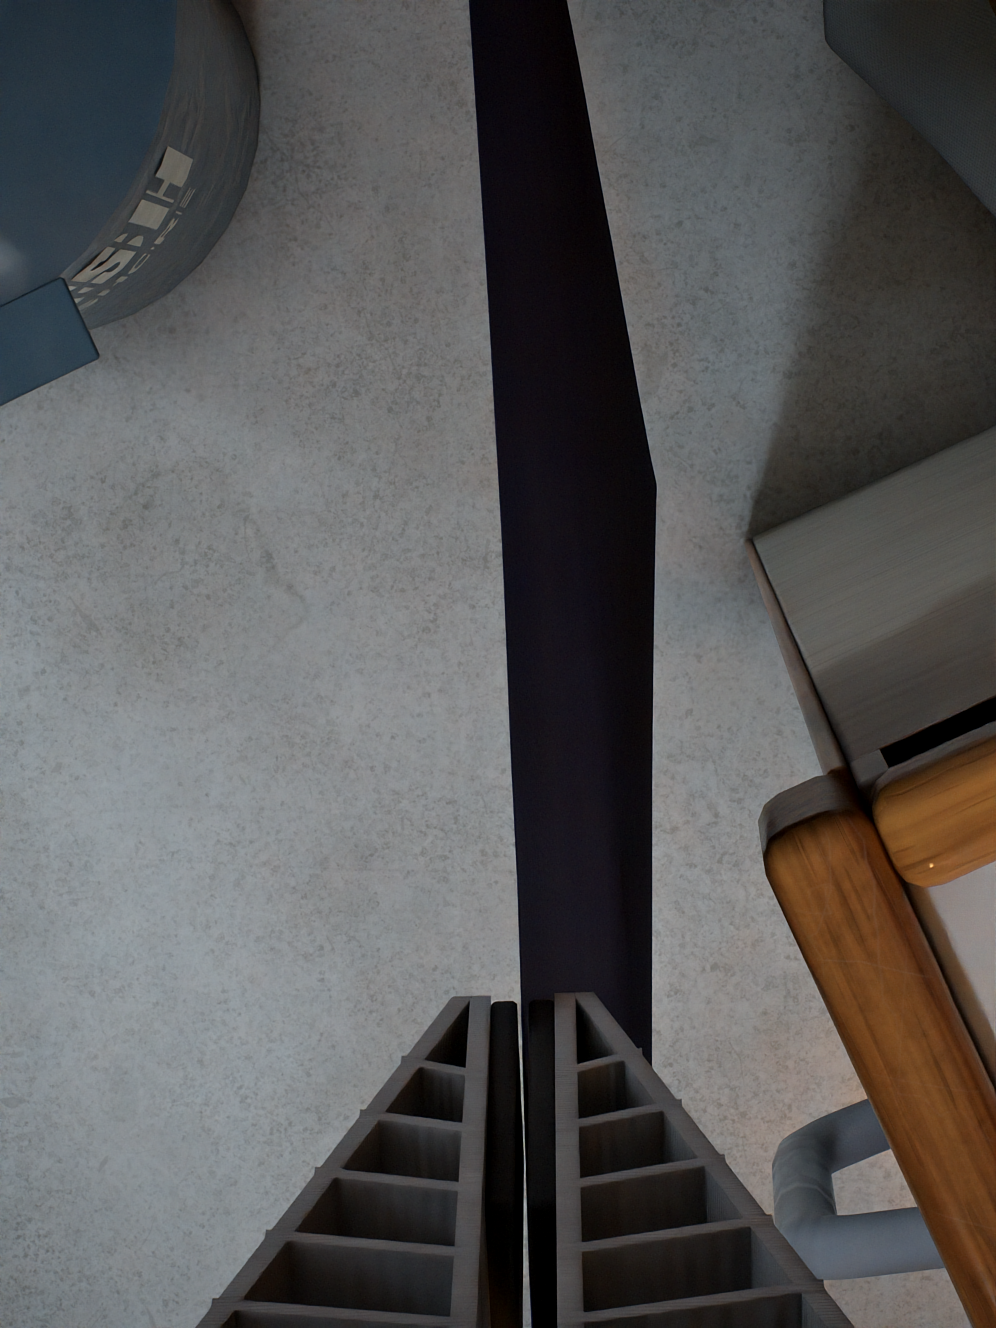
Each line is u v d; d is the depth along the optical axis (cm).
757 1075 132.2
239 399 131.2
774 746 131.0
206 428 131.4
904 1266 78.9
